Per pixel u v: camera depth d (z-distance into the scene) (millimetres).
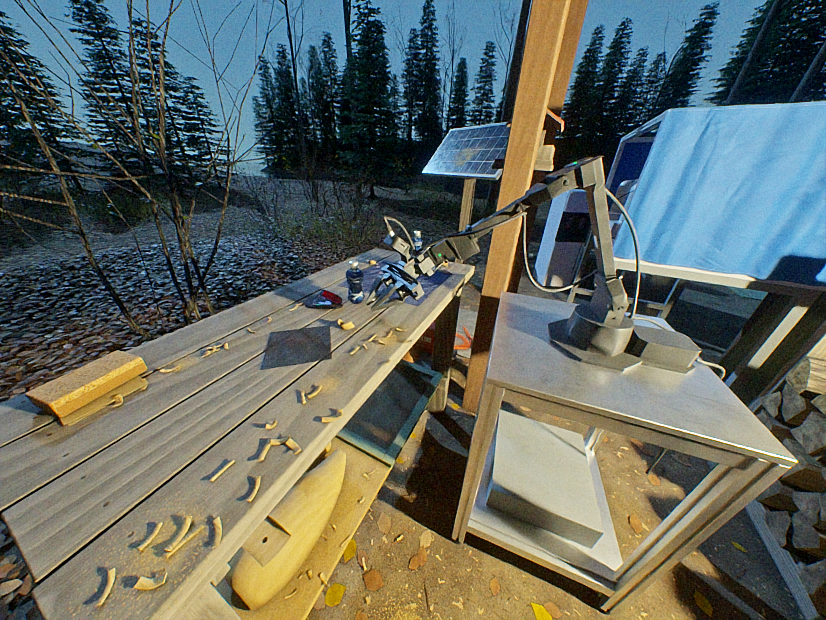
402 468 1122
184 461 332
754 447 432
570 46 1503
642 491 1070
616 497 1047
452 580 822
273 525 624
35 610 769
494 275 1038
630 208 1178
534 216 1928
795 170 920
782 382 968
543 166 900
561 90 1594
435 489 1053
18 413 386
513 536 802
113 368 428
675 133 1018
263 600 559
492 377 559
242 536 286
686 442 466
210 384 451
